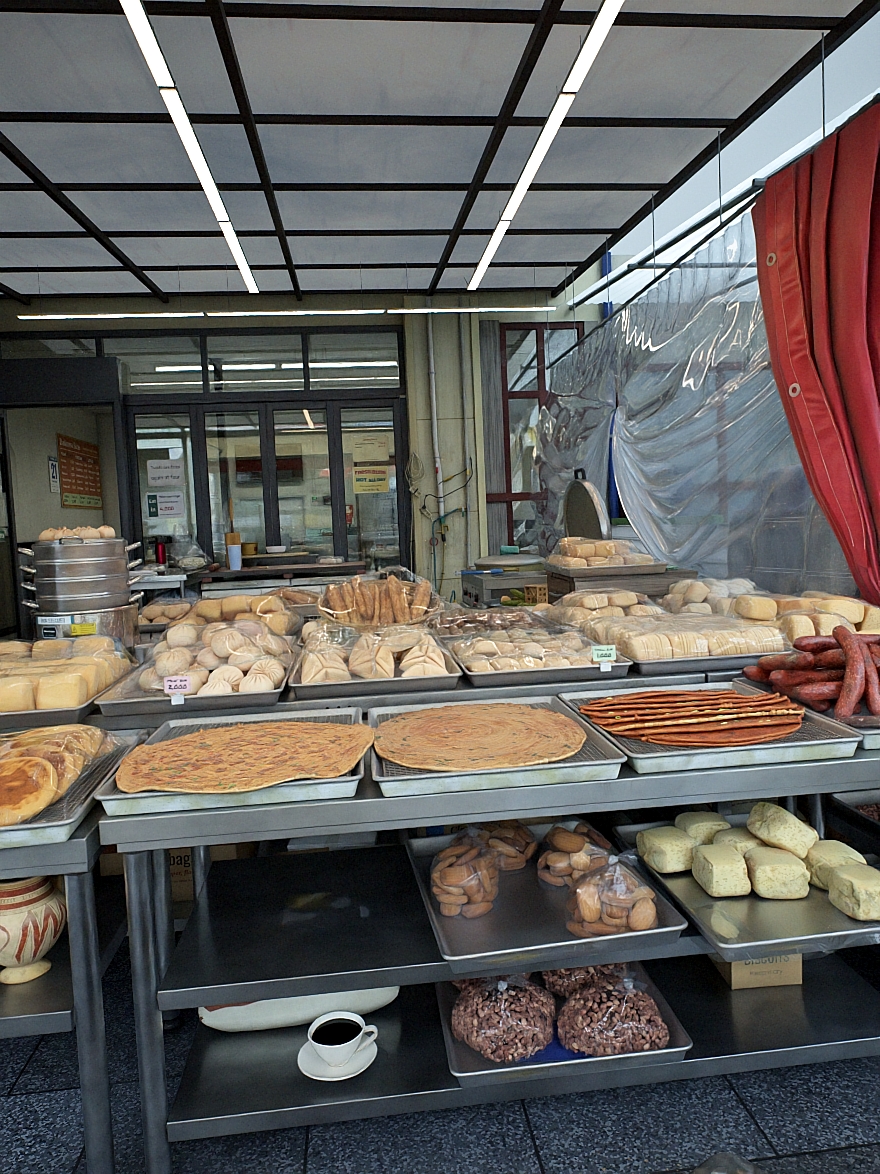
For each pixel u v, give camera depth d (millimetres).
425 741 1561
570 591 3315
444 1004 1638
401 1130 1509
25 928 1367
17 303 6573
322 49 2996
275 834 1352
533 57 2946
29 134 3617
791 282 2902
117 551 2509
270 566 6026
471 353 6783
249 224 4999
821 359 2736
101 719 1869
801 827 1626
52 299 6601
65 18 2736
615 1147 1446
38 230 4959
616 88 3392
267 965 1421
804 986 1679
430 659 2080
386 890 1692
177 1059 1741
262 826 1344
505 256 5968
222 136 3715
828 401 2709
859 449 2612
